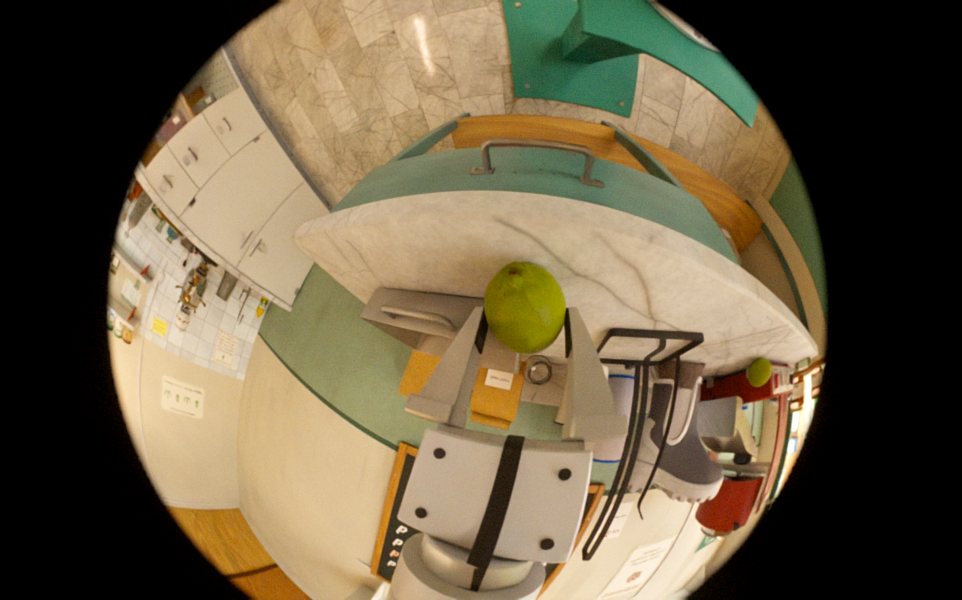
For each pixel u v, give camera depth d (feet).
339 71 0.814
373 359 2.294
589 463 0.175
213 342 1.839
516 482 0.191
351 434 1.878
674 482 0.314
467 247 0.458
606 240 0.298
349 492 1.479
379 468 1.643
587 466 0.174
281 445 1.844
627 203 0.361
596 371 0.285
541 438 1.568
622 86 0.603
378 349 2.344
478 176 0.501
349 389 2.164
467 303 0.679
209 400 1.403
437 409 0.312
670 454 0.439
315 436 1.900
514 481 0.186
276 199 2.193
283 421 2.063
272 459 1.698
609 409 0.231
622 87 0.615
